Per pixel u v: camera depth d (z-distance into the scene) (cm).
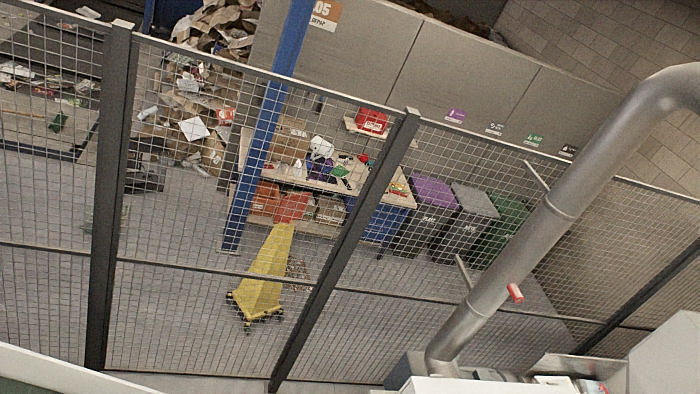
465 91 449.4
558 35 628.6
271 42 389.0
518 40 711.1
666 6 482.4
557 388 253.2
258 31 381.4
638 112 162.3
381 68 419.9
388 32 399.3
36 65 534.4
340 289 262.9
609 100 483.8
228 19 588.1
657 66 478.2
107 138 178.4
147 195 435.0
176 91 530.5
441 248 507.8
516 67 441.2
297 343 287.9
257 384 324.3
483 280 221.7
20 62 528.7
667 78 152.8
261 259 335.7
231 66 169.5
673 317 286.4
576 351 357.3
